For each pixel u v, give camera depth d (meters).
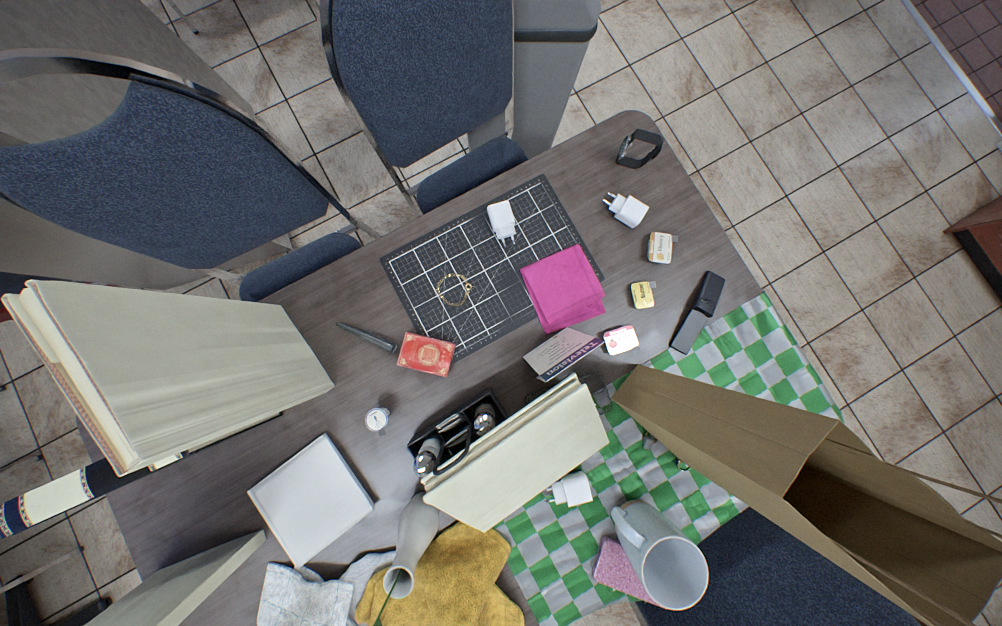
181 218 0.549
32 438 1.145
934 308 1.276
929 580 0.218
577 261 0.486
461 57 0.568
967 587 0.205
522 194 0.500
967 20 1.424
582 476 0.437
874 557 0.246
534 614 0.437
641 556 0.358
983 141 1.360
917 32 1.410
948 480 1.205
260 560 0.437
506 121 0.832
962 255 1.303
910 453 1.215
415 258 0.485
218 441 0.347
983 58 1.404
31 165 0.393
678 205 0.506
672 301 0.489
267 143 0.521
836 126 1.351
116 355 0.229
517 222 0.495
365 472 0.453
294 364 0.409
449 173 0.798
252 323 0.389
